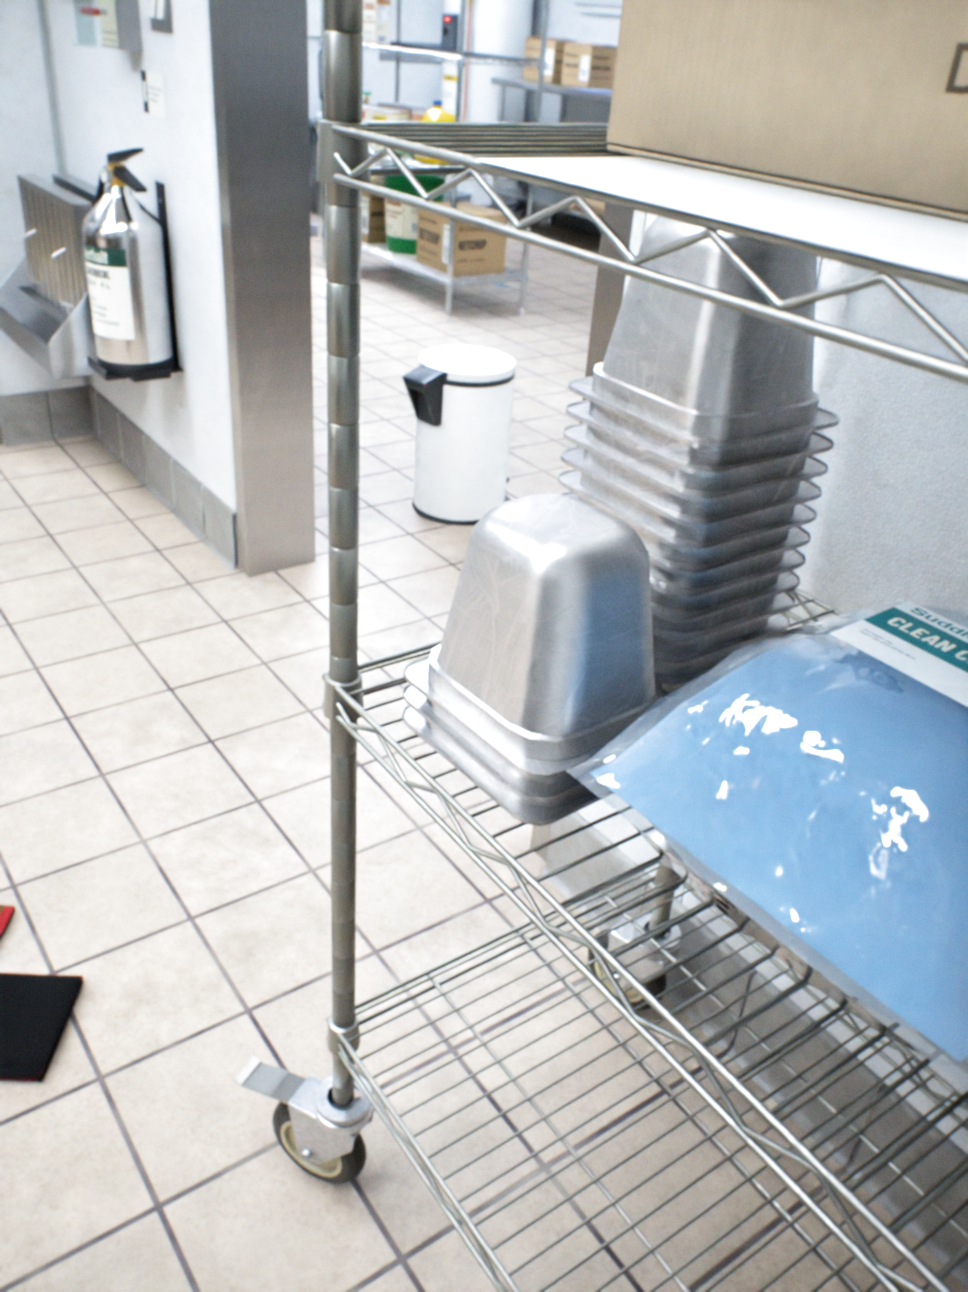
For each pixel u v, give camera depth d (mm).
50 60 2861
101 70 2578
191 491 2761
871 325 1049
